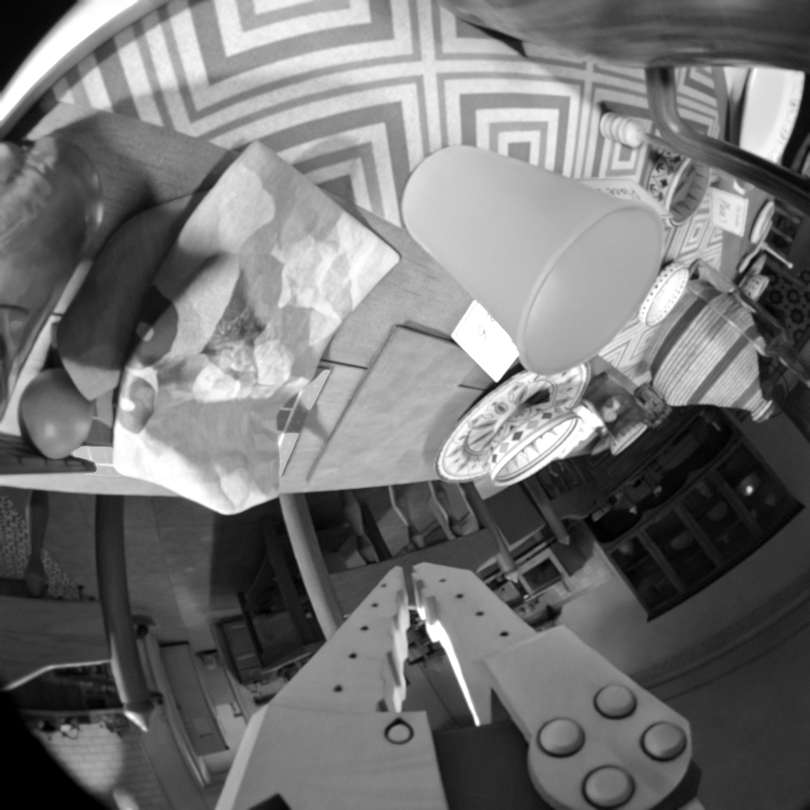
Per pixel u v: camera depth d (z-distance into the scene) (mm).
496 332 229
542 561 2557
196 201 92
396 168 134
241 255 100
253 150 76
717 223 321
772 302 1884
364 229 150
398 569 92
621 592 2503
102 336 76
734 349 414
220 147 85
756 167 64
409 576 427
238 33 52
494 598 73
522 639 55
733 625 1721
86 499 768
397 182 140
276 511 1655
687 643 1952
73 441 78
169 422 119
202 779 1099
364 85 95
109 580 153
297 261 129
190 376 119
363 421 260
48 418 64
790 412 1784
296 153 105
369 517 2137
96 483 141
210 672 3721
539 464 441
